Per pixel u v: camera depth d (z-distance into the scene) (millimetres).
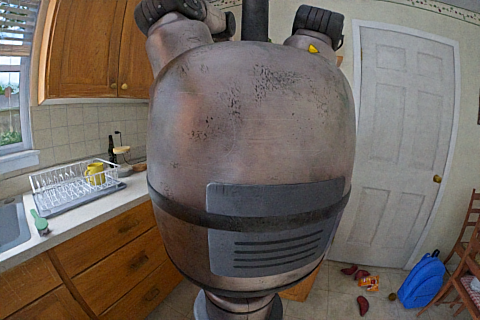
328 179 174
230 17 493
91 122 924
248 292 207
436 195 904
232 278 195
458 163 773
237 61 147
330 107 162
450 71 675
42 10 415
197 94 154
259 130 150
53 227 391
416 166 971
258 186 156
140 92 928
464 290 369
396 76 910
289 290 948
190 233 184
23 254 248
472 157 693
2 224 356
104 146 1042
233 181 158
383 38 877
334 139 168
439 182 840
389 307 786
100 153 1019
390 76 932
